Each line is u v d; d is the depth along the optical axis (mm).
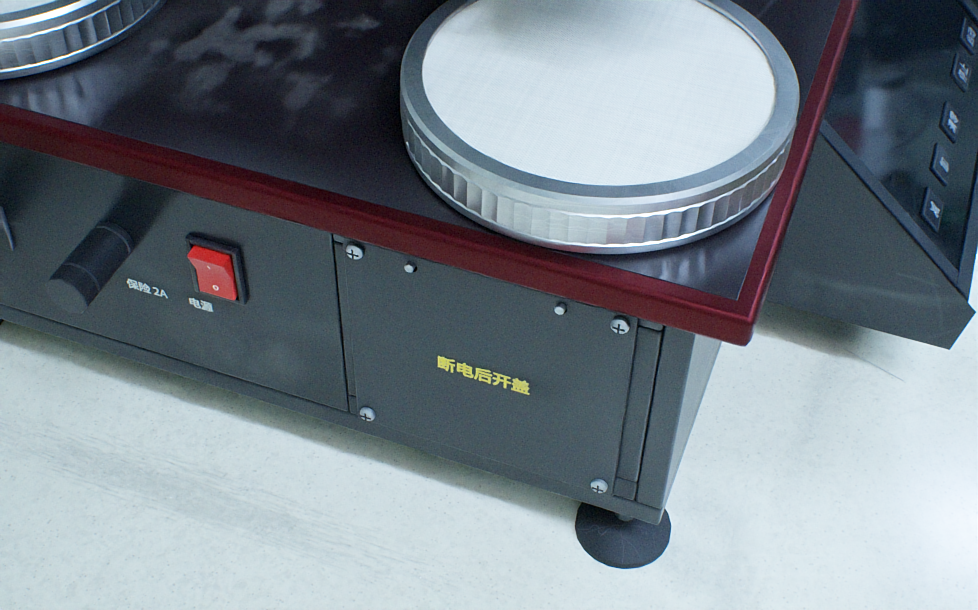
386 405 565
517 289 485
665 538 592
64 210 557
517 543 595
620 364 493
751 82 497
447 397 545
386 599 574
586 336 489
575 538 598
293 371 578
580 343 493
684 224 460
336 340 551
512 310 494
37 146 517
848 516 609
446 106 484
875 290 618
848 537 601
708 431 642
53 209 559
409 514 605
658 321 460
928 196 618
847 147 583
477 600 574
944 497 617
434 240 473
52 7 519
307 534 596
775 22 569
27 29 516
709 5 531
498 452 559
